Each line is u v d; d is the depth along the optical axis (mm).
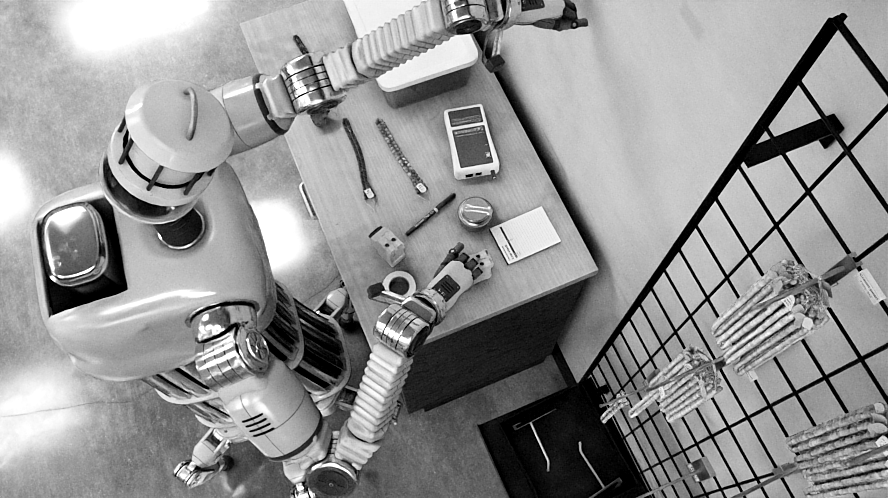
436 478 2350
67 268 1233
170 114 1010
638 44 1192
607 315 1828
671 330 1496
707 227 1205
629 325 1710
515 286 1655
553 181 1832
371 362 1284
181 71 2879
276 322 1693
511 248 1678
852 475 781
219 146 1041
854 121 815
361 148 1777
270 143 2767
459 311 1636
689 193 1218
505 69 1855
